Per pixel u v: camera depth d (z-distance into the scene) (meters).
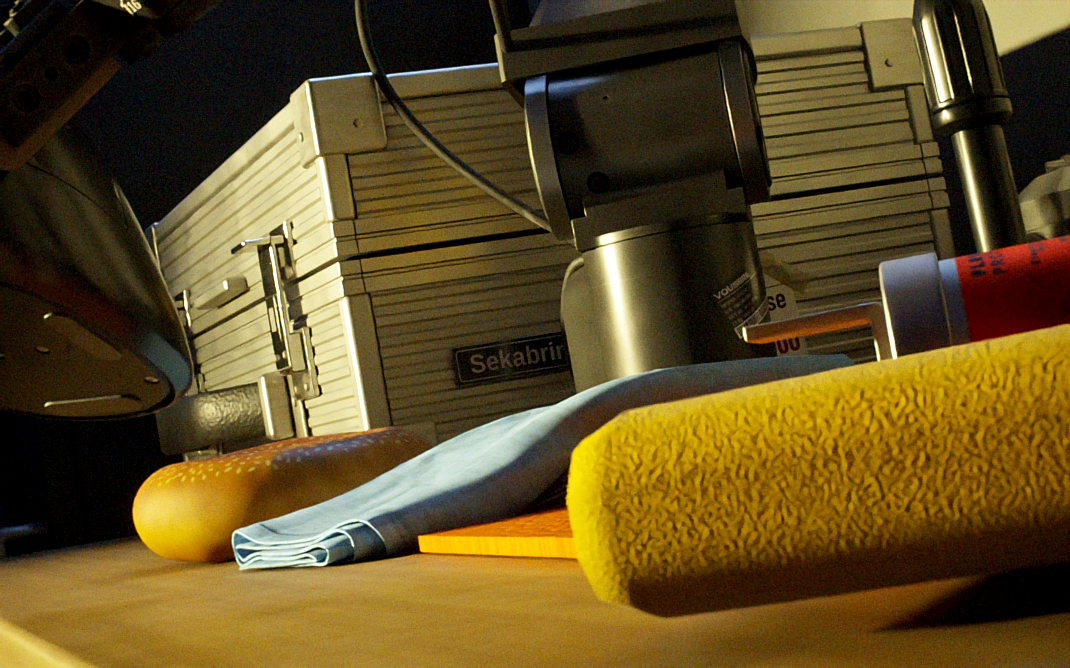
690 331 0.711
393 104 0.802
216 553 0.624
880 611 0.214
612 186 0.728
